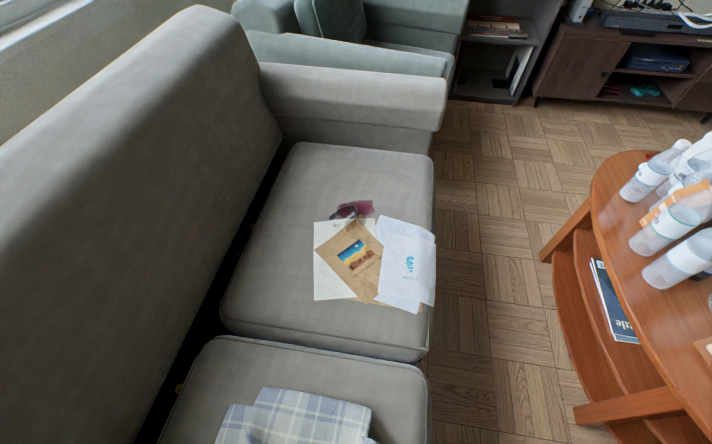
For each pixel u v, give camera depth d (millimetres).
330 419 621
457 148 1828
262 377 686
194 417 641
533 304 1251
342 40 1404
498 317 1217
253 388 672
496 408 1030
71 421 530
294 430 606
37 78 1021
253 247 895
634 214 938
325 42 1224
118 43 1287
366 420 610
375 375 697
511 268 1349
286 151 1306
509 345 1153
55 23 986
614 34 1667
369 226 925
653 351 699
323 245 891
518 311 1232
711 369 676
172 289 729
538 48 1794
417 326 766
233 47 941
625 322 938
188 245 775
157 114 691
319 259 863
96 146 585
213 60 859
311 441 598
